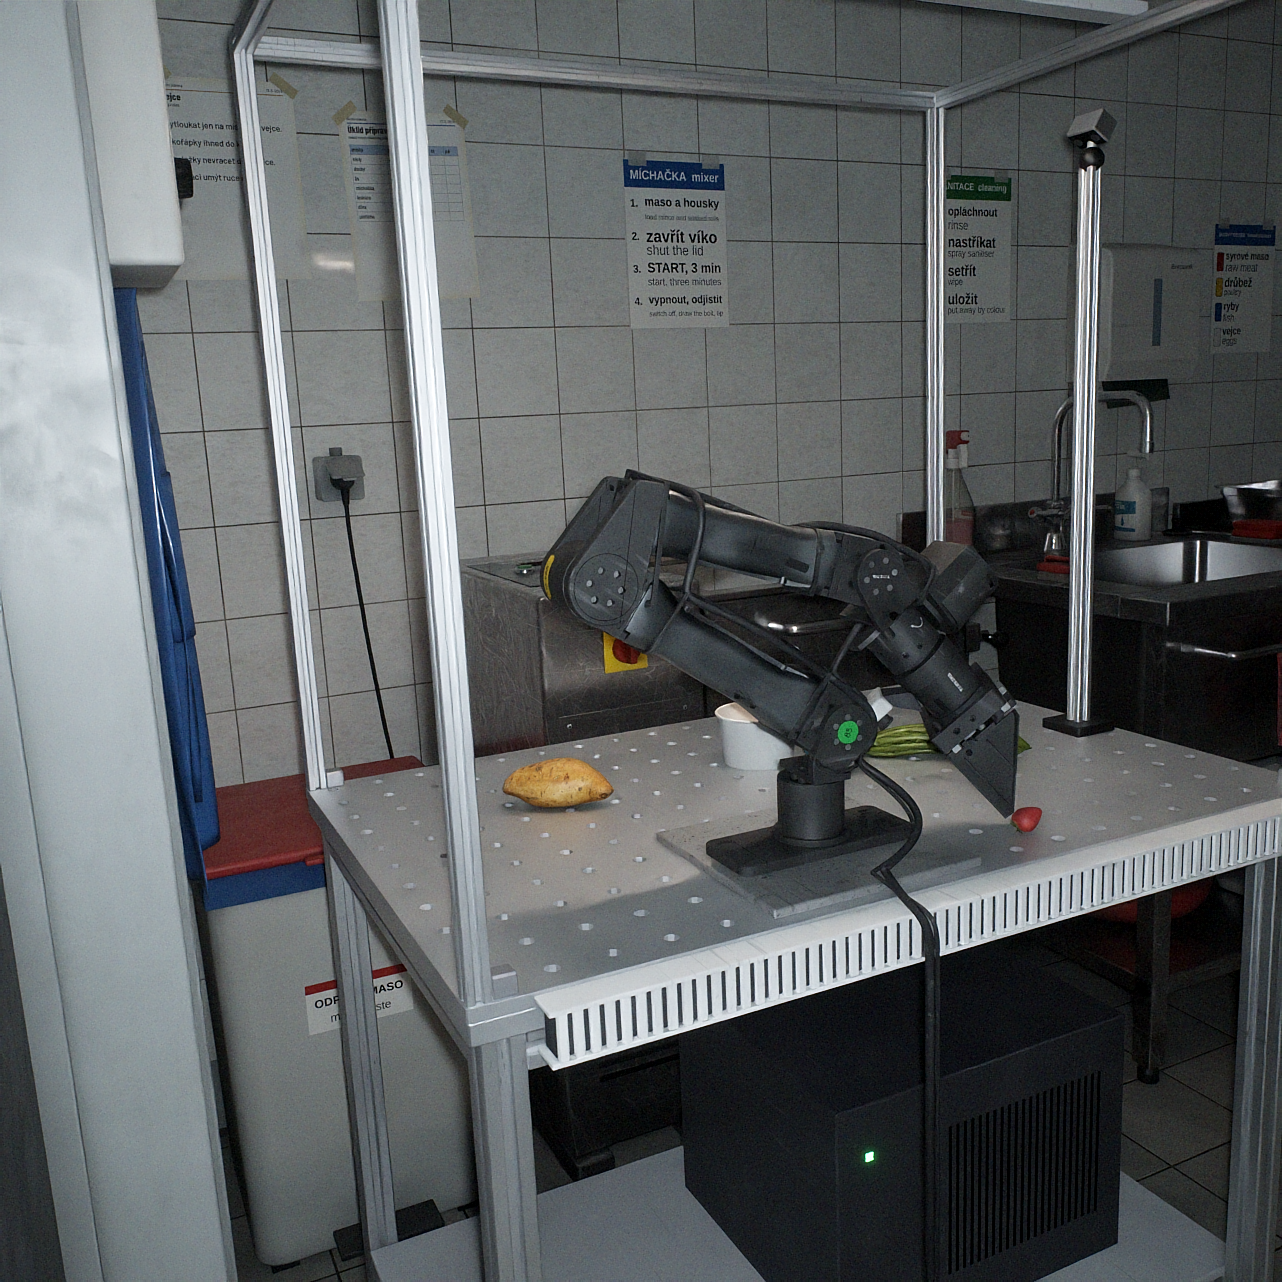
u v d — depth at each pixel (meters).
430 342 0.770
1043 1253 1.352
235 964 1.646
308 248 1.942
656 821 1.214
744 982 0.915
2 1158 0.562
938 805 1.222
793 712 1.044
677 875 1.072
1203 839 1.125
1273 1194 1.323
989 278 2.539
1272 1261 1.342
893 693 1.110
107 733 0.781
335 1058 1.730
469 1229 1.485
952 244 2.485
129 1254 0.839
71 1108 0.795
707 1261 1.411
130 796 0.793
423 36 1.973
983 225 2.511
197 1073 0.840
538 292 2.123
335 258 1.966
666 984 0.883
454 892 0.845
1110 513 2.753
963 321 2.527
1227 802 1.192
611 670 1.676
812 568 1.030
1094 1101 1.351
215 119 1.858
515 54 2.042
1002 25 2.462
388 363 2.030
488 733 1.892
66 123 0.719
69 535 0.753
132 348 1.149
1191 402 2.858
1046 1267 1.358
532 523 2.184
